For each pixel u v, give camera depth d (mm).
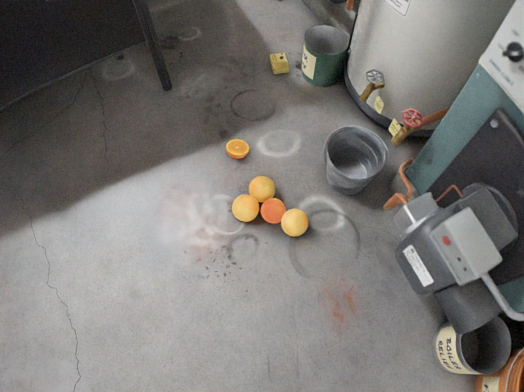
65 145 1206
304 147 1185
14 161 1185
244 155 1133
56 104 1288
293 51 1370
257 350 930
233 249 1046
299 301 983
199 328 955
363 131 1040
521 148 574
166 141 1201
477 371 810
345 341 936
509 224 604
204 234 1066
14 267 1021
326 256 1034
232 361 919
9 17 1214
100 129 1230
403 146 1186
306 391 884
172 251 1045
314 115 1238
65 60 1074
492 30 721
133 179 1144
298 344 935
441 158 843
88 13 1177
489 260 546
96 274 1016
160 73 1203
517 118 574
